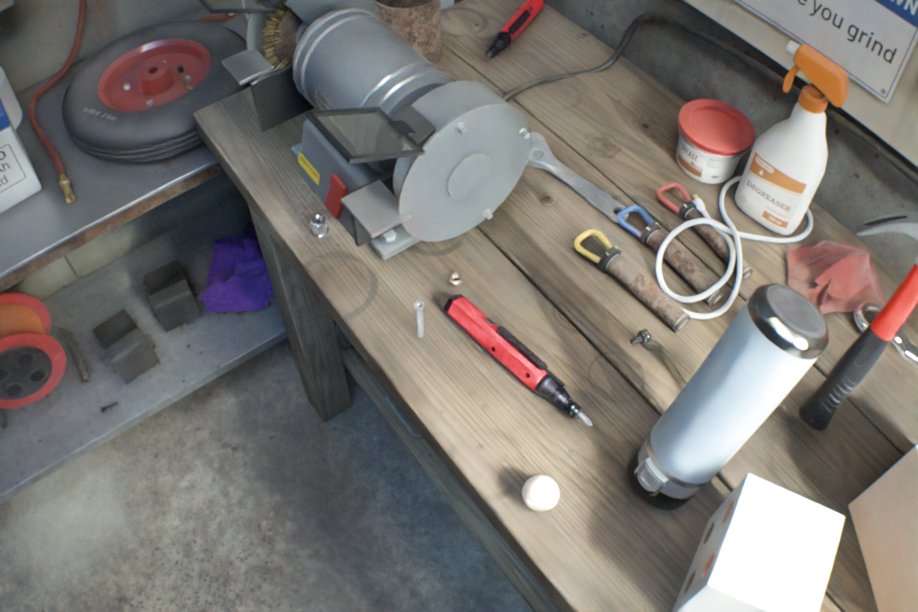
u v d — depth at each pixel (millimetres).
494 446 777
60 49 1405
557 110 1104
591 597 678
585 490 746
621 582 686
